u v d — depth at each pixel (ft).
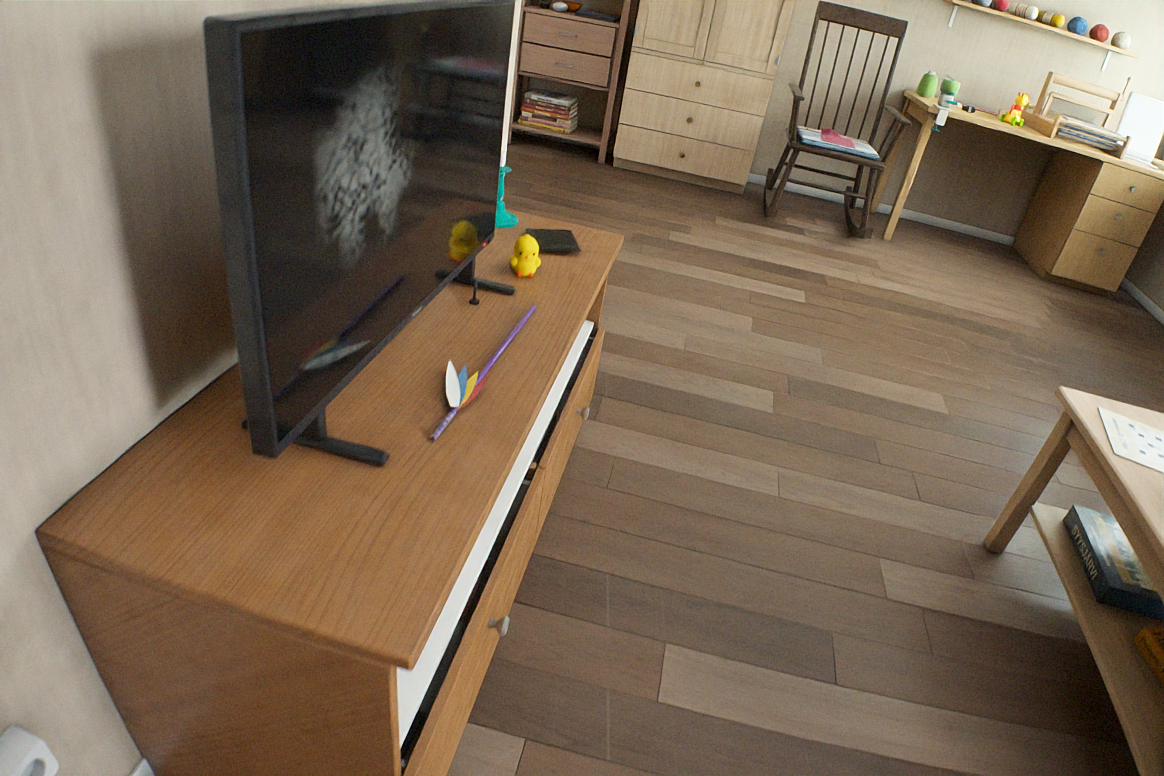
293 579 2.135
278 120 1.850
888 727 3.924
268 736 2.450
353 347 2.694
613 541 4.877
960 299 10.336
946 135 12.878
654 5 11.611
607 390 6.538
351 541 2.308
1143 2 10.868
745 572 4.831
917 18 11.935
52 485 2.138
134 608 2.177
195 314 2.706
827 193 13.906
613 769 3.486
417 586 2.198
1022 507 5.145
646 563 4.751
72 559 2.111
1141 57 11.351
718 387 6.922
